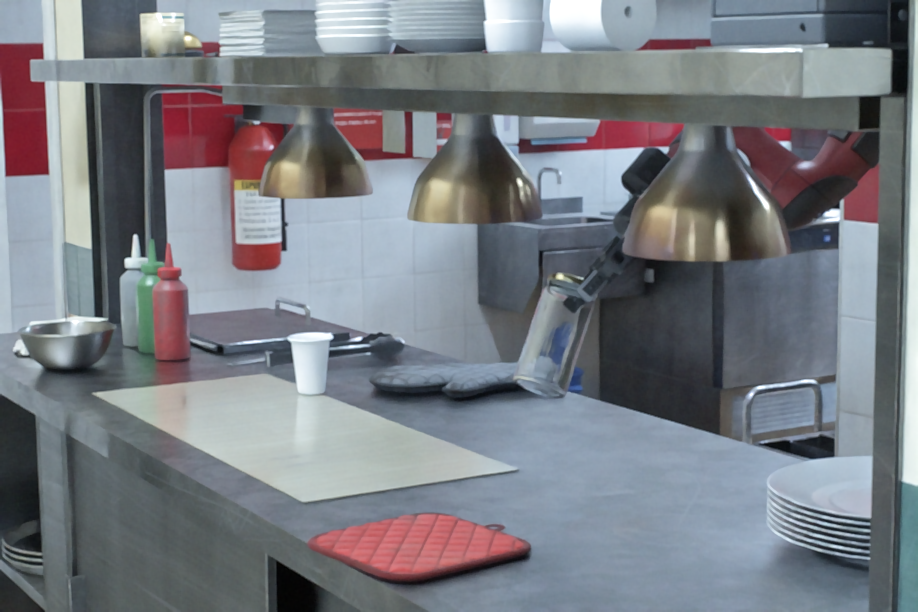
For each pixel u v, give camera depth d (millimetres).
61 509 2707
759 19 1528
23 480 3317
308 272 5707
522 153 6074
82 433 2510
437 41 2072
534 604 1623
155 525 2347
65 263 3521
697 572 1717
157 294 2946
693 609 1603
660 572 1719
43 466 2776
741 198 1731
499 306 5923
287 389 2682
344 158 2566
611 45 1714
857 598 1630
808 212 2158
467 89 1840
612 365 6267
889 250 1477
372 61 2025
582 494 2028
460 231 5982
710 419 5789
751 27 1538
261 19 2479
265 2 5514
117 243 3336
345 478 2110
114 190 3320
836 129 1566
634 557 1771
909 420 1463
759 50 1422
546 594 1653
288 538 1881
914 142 1431
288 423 2432
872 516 1522
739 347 5733
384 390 2658
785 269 5794
